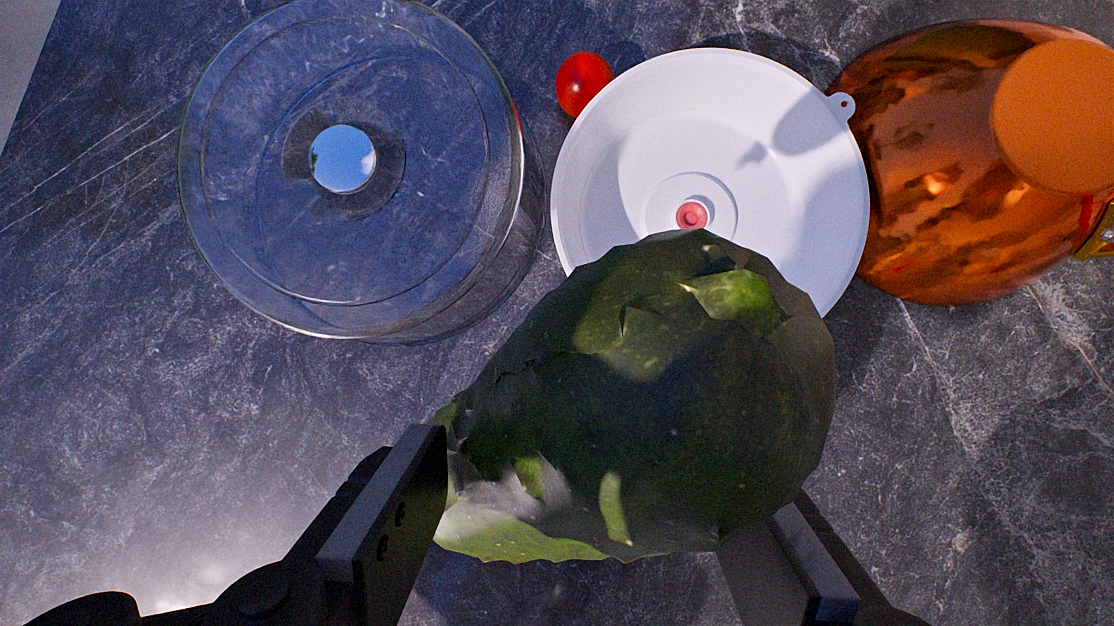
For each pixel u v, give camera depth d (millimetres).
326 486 423
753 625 68
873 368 413
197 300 429
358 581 57
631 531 57
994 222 330
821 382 51
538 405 62
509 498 77
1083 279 410
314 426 425
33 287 434
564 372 56
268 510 424
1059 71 311
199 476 426
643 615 414
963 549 408
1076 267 410
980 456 409
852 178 360
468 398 91
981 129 315
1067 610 405
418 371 423
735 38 421
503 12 427
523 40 426
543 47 425
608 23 424
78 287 433
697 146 418
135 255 432
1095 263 410
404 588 72
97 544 428
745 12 421
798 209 411
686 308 51
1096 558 405
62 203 434
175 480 427
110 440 429
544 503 67
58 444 430
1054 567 406
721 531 53
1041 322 410
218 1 434
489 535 91
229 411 427
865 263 399
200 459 427
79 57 437
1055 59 311
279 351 427
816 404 50
